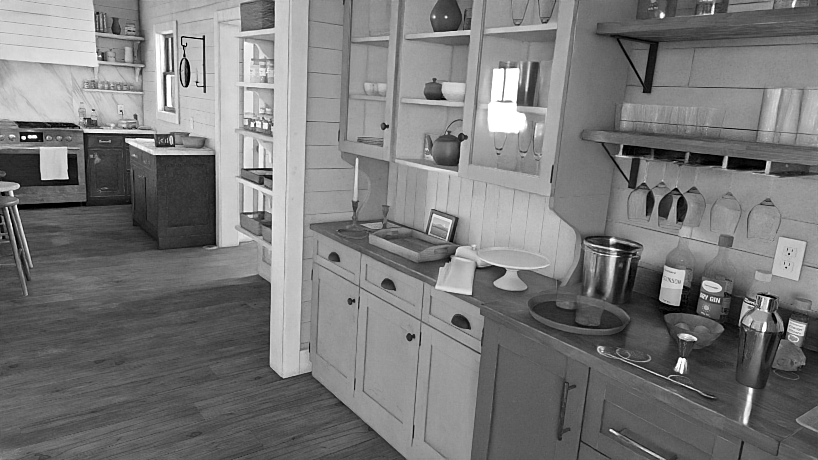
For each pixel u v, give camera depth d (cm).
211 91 552.7
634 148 185.9
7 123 666.8
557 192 195.6
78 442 253.0
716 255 187.2
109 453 246.8
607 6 190.3
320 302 306.2
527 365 172.9
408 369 245.1
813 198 165.0
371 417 275.8
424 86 267.5
